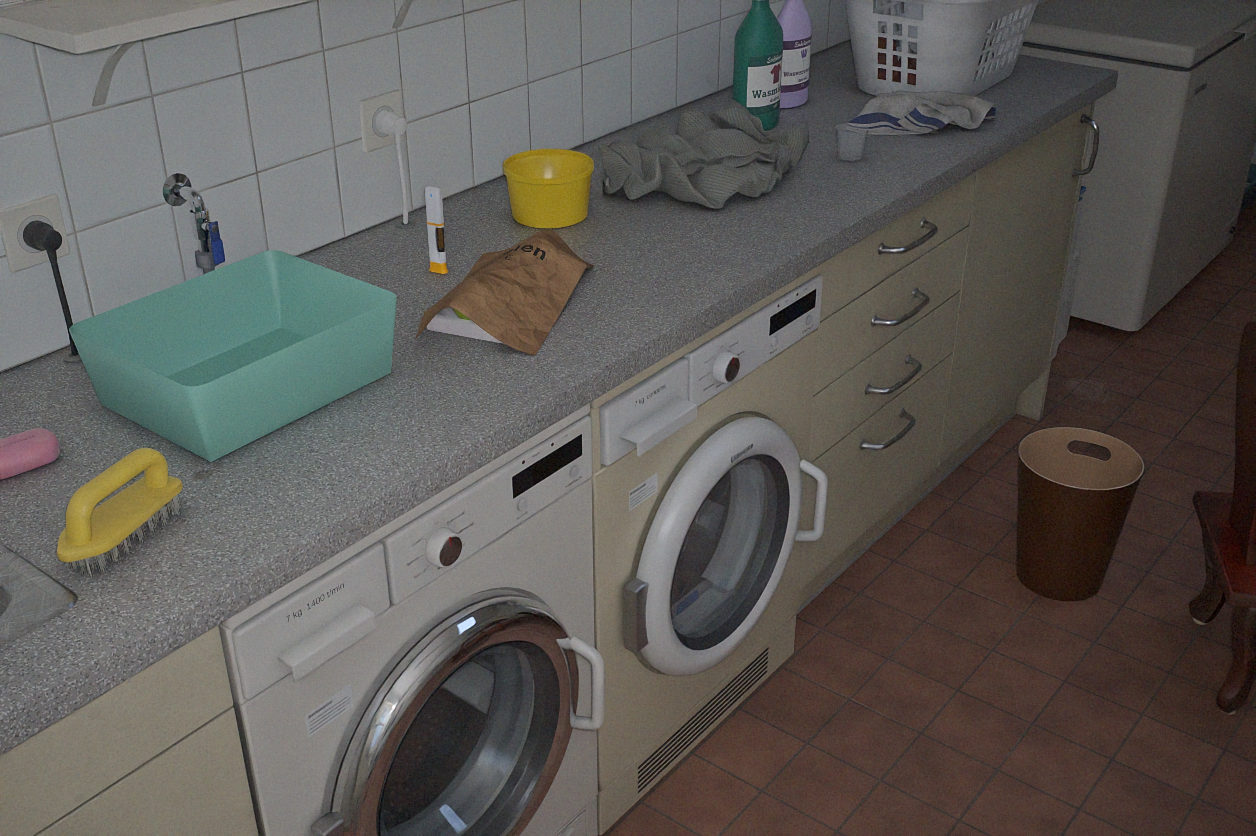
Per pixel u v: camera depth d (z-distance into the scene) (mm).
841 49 3189
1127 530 3032
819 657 2655
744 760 2409
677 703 2304
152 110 1827
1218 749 2425
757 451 2159
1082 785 2350
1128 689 2567
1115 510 2672
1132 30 3575
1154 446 3351
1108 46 3549
